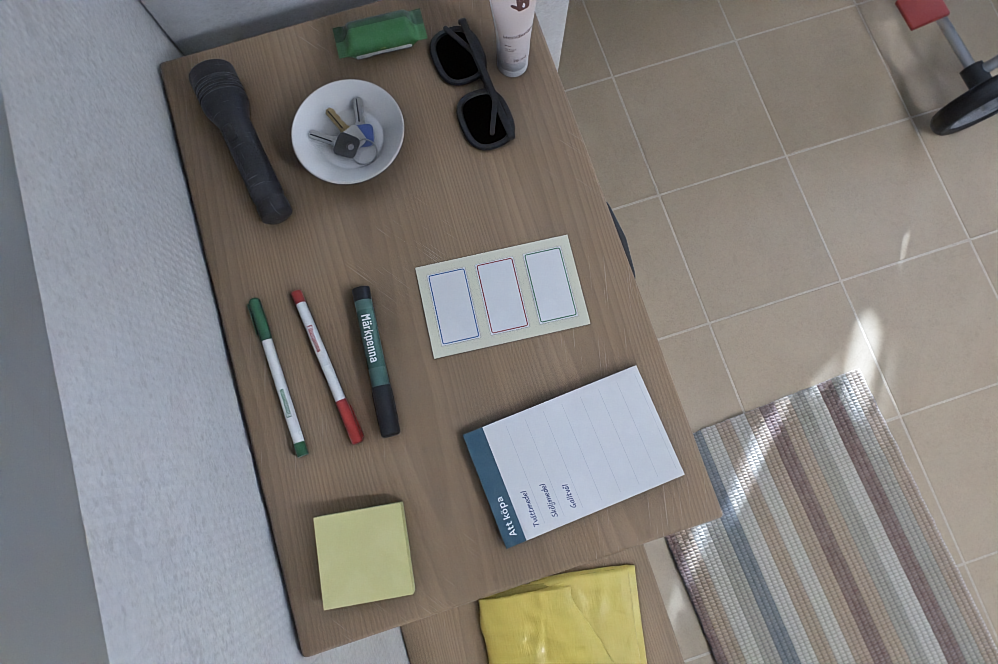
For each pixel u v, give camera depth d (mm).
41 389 308
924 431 1417
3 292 303
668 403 577
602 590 911
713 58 1594
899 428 1418
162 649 361
